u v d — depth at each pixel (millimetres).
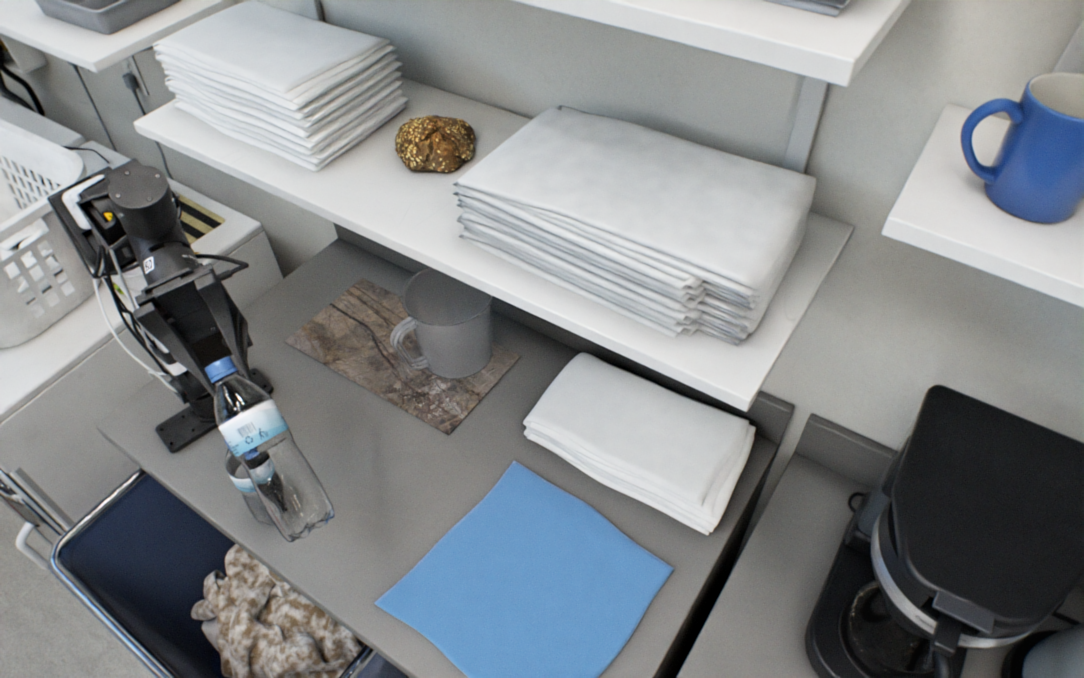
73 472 1374
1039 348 831
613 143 846
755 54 468
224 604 1373
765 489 1314
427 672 955
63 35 1176
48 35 1178
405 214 898
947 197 600
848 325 975
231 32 1032
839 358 1021
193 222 1538
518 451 1189
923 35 694
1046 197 554
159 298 702
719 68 845
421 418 1237
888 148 790
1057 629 961
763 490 1319
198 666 1471
